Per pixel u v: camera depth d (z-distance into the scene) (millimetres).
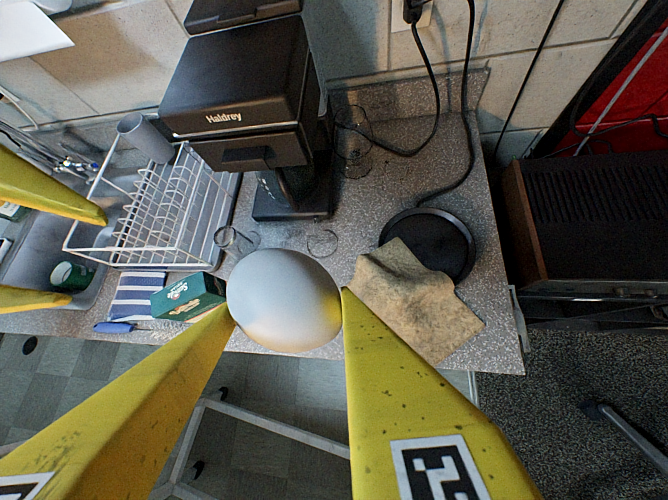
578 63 500
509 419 1075
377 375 83
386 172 576
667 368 1036
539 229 519
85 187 765
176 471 1063
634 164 529
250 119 322
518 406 1085
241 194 637
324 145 576
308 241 549
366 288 426
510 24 449
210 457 1244
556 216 521
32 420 1503
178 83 338
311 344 138
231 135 358
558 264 488
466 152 554
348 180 588
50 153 664
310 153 391
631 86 535
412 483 54
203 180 676
